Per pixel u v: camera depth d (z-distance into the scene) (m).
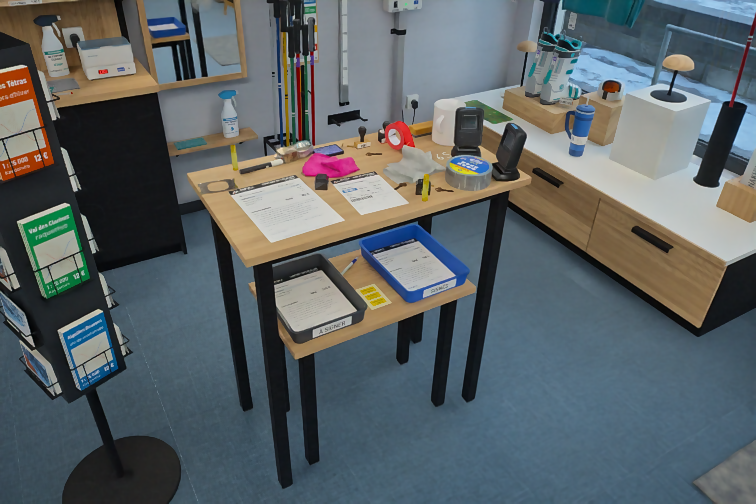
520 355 2.603
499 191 1.769
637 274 2.859
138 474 2.051
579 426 2.295
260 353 2.578
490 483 2.085
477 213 3.574
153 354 2.560
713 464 2.168
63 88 2.554
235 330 2.082
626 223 2.833
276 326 1.646
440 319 2.127
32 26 2.620
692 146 3.043
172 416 2.292
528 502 2.028
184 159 3.332
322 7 3.291
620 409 2.368
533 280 3.046
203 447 2.180
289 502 2.009
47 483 2.048
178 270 3.050
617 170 3.080
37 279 1.423
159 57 2.933
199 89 3.177
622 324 2.784
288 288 1.968
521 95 3.604
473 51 3.967
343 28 3.392
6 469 2.088
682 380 2.503
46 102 1.297
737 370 2.557
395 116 3.851
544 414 2.339
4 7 2.536
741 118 2.761
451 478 2.098
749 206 2.662
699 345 2.679
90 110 2.553
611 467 2.148
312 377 1.890
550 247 3.294
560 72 3.375
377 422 2.290
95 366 1.634
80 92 2.524
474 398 2.384
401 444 2.210
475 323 2.159
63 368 1.588
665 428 2.296
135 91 2.586
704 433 2.281
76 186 1.438
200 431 2.238
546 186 3.233
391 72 3.727
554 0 3.253
